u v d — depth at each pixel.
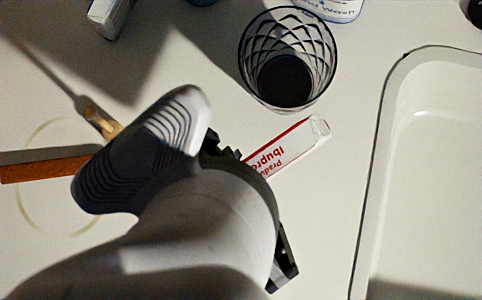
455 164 0.778
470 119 0.785
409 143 0.784
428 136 0.785
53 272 0.232
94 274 0.251
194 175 0.355
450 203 0.771
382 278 0.759
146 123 0.353
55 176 0.663
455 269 0.758
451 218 0.768
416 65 0.677
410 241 0.765
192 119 0.351
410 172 0.778
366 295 0.696
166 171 0.357
